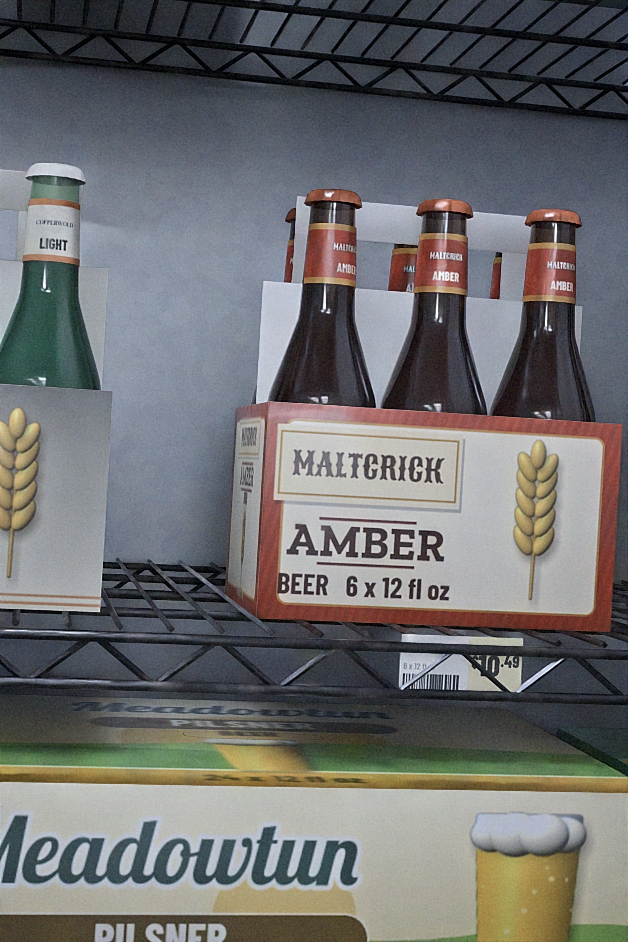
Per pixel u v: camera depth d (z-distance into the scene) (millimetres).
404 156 1277
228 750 866
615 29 1309
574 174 1304
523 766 869
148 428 1241
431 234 847
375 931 792
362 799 789
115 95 1232
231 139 1250
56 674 1230
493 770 853
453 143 1284
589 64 1305
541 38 1147
